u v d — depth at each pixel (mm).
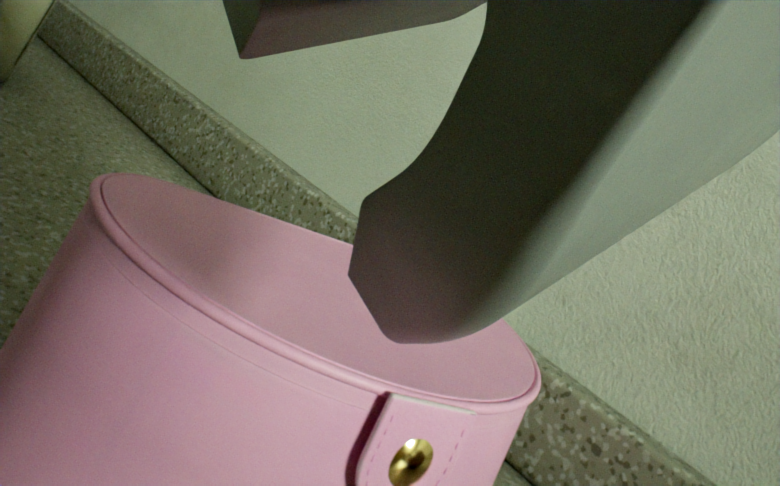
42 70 519
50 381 148
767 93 85
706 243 284
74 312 153
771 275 267
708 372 265
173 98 485
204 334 142
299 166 420
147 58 555
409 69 406
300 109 440
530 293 76
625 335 286
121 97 520
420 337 95
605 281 299
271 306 157
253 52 132
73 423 142
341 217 366
